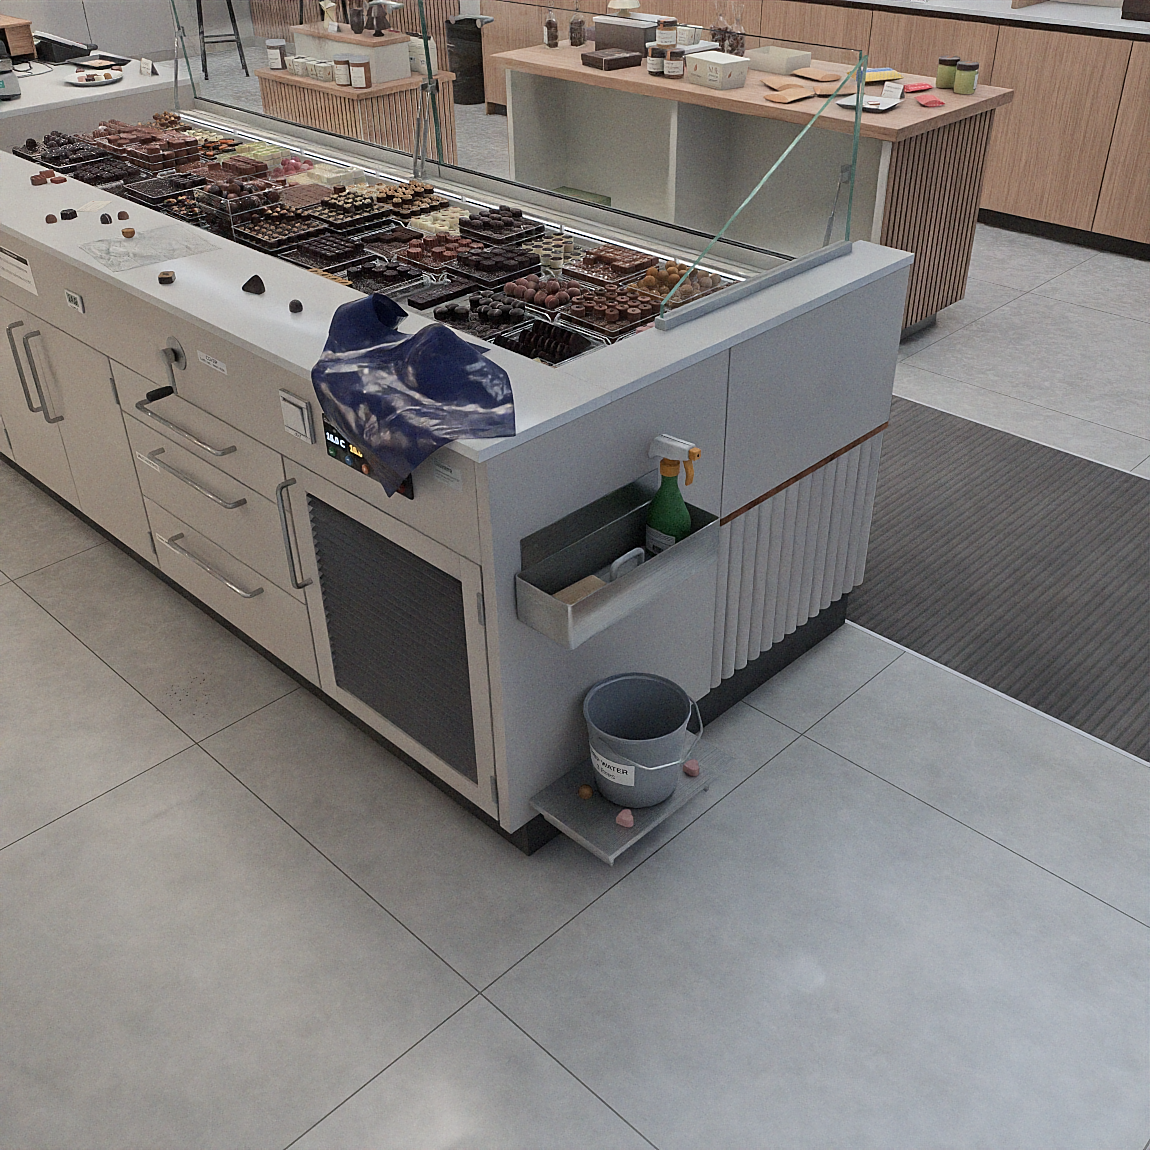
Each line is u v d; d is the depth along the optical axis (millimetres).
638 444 1994
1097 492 3353
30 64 4201
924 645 2783
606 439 1928
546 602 1851
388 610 2169
